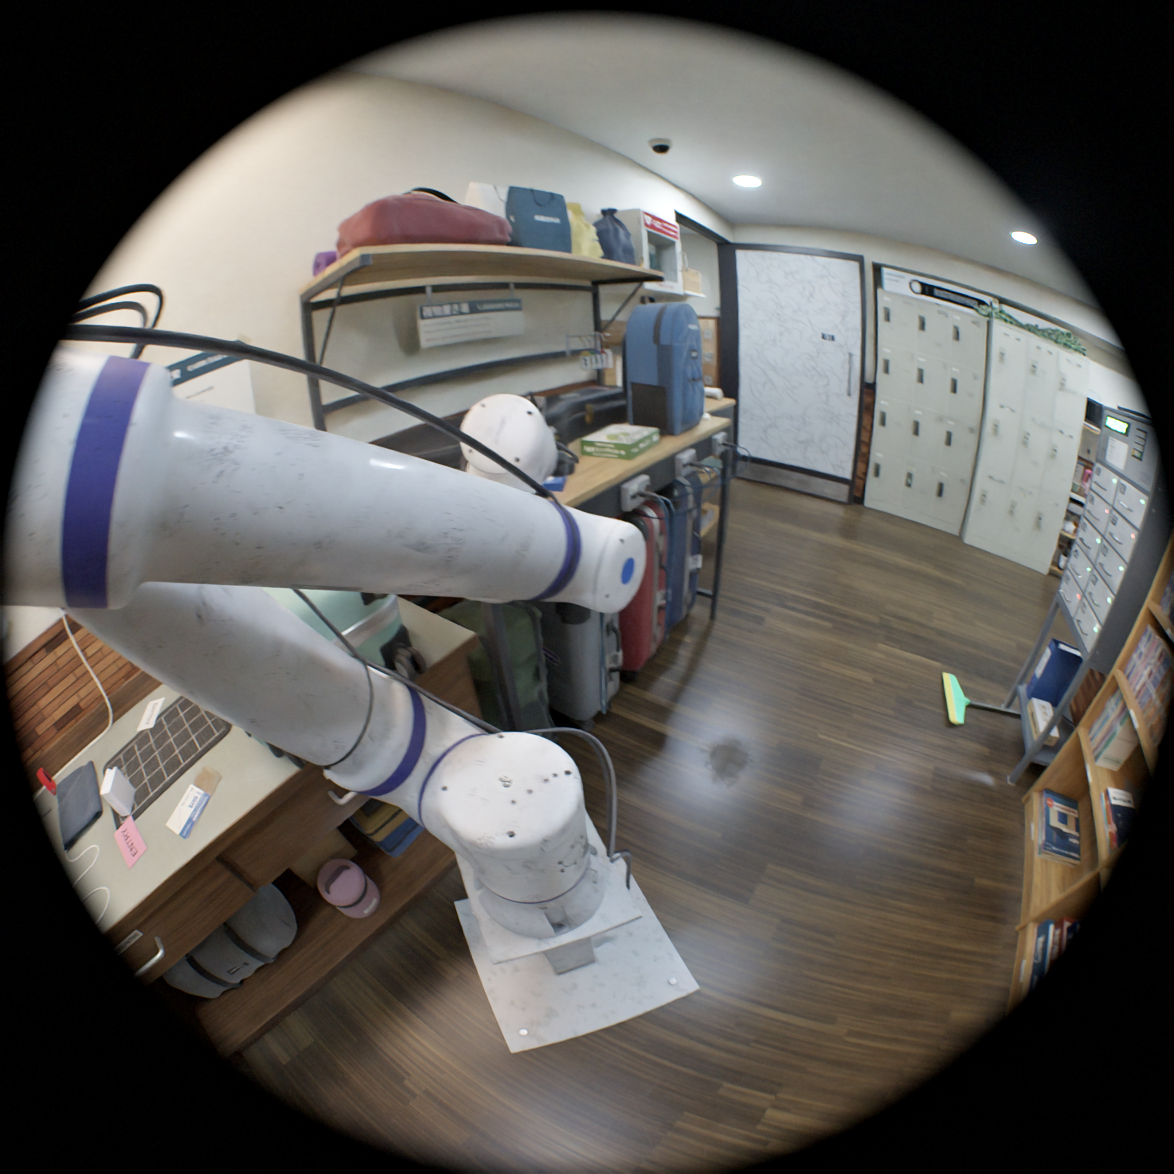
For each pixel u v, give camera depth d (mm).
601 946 908
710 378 3476
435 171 846
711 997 757
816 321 2629
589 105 893
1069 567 950
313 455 207
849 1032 568
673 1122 456
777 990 737
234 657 284
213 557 169
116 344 408
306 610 567
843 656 1783
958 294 1891
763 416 3290
